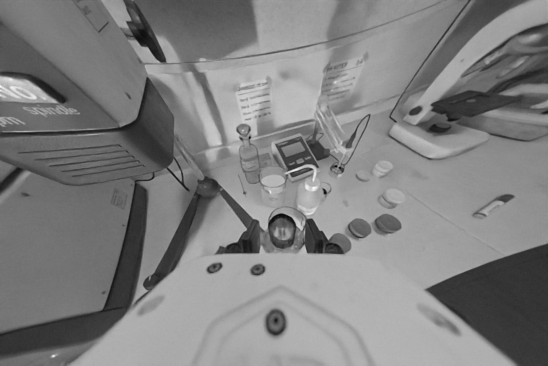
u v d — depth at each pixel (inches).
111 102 5.12
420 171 23.33
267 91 22.45
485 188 21.12
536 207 19.48
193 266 2.37
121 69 6.16
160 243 17.74
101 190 15.56
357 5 18.92
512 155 24.30
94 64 4.93
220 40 15.91
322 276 2.01
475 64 20.87
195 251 17.00
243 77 20.10
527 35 18.88
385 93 32.89
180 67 16.18
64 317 10.88
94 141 5.71
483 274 46.76
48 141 5.47
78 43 4.79
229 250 3.81
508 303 43.56
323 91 26.23
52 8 4.63
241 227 18.59
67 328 10.82
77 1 5.69
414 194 20.85
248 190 22.17
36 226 11.12
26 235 10.68
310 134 30.63
